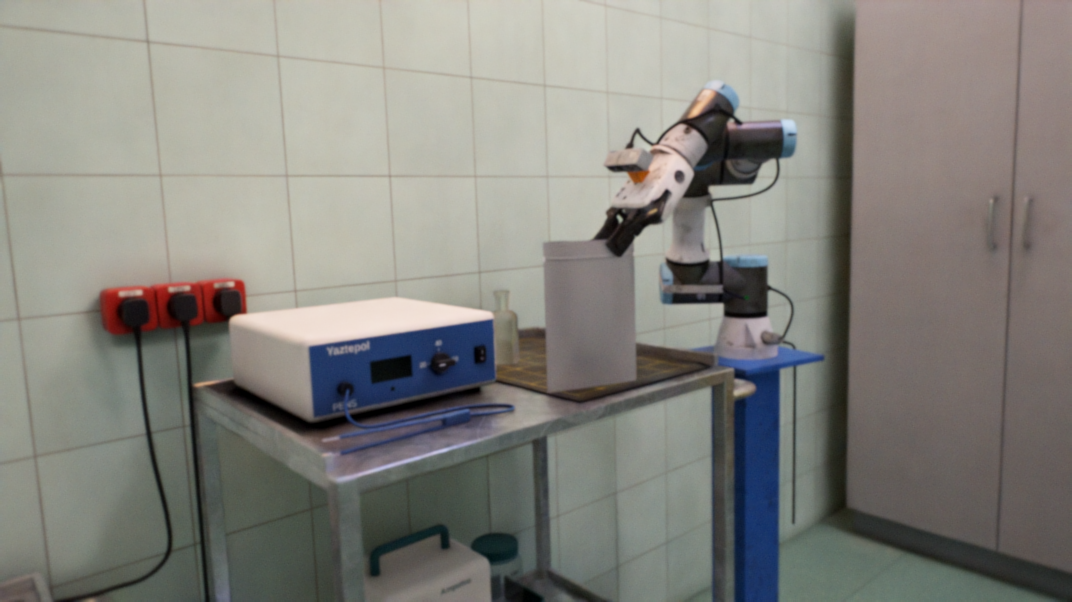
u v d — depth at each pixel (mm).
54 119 1041
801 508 2504
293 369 939
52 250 1051
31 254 1035
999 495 2098
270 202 1249
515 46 1567
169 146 1141
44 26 1026
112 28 1080
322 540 1356
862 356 2356
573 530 1786
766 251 2253
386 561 1275
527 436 921
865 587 2141
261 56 1223
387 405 994
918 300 2207
